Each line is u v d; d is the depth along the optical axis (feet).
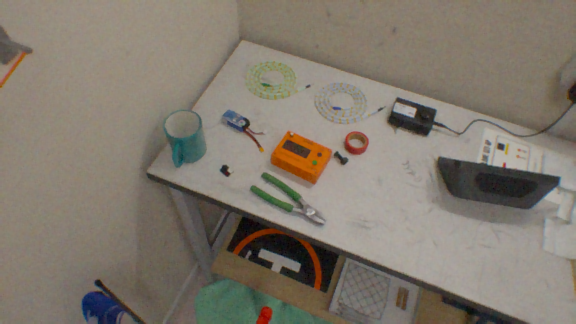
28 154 1.925
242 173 2.911
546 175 2.530
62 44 1.890
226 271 4.585
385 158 3.029
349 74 3.507
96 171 2.462
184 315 4.872
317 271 4.612
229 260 4.657
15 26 1.637
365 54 3.389
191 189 2.830
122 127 2.557
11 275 2.094
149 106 2.765
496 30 2.803
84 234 2.569
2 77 1.661
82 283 2.741
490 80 3.122
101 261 2.872
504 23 2.745
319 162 2.837
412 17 2.970
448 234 2.705
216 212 4.998
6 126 1.758
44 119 1.943
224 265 4.623
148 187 3.146
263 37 3.682
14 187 1.914
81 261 2.641
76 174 2.299
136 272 3.465
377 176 2.939
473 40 2.925
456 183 2.661
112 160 2.578
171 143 2.764
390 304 4.439
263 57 3.586
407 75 3.389
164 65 2.765
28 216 2.063
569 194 2.881
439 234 2.703
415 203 2.826
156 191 3.296
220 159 2.971
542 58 2.830
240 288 4.962
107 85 2.286
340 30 3.301
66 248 2.446
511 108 3.244
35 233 2.153
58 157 2.119
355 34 3.275
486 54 2.969
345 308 4.398
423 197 2.855
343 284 4.536
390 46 3.234
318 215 2.698
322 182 2.893
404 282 4.580
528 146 3.133
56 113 2.001
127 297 3.468
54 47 1.853
